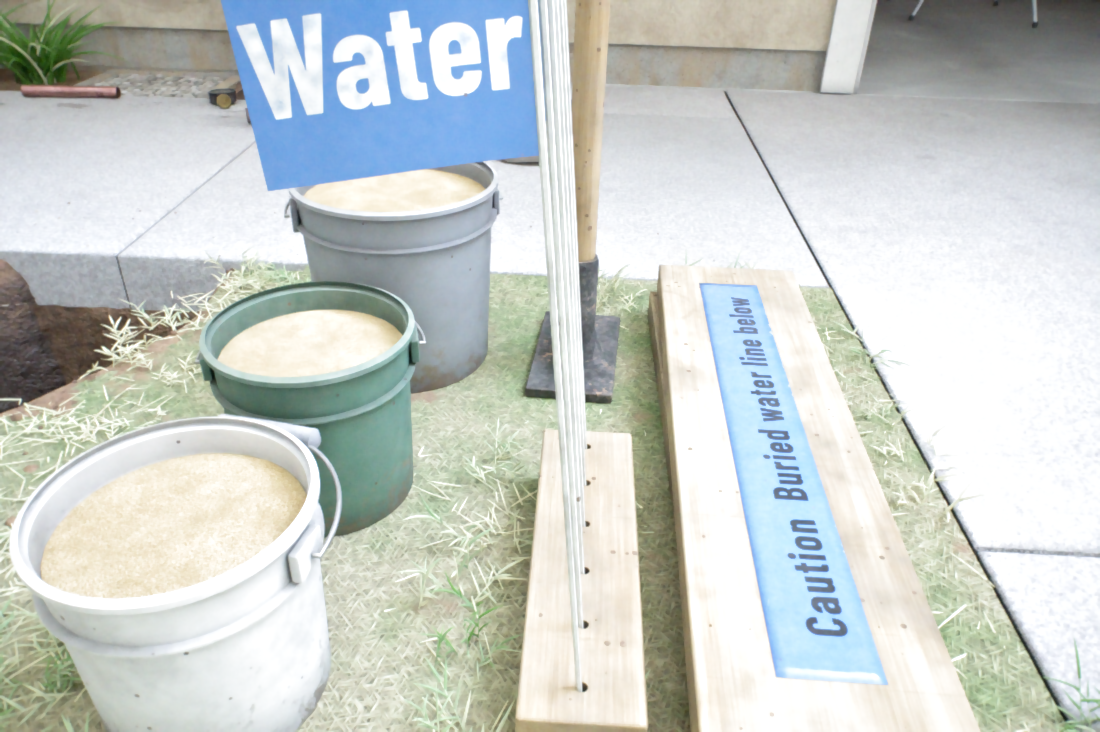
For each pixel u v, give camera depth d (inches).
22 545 20.40
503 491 33.25
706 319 39.73
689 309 40.60
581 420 28.46
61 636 19.86
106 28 91.42
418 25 13.29
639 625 24.41
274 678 22.25
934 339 43.62
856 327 44.06
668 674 25.95
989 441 35.95
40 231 53.01
